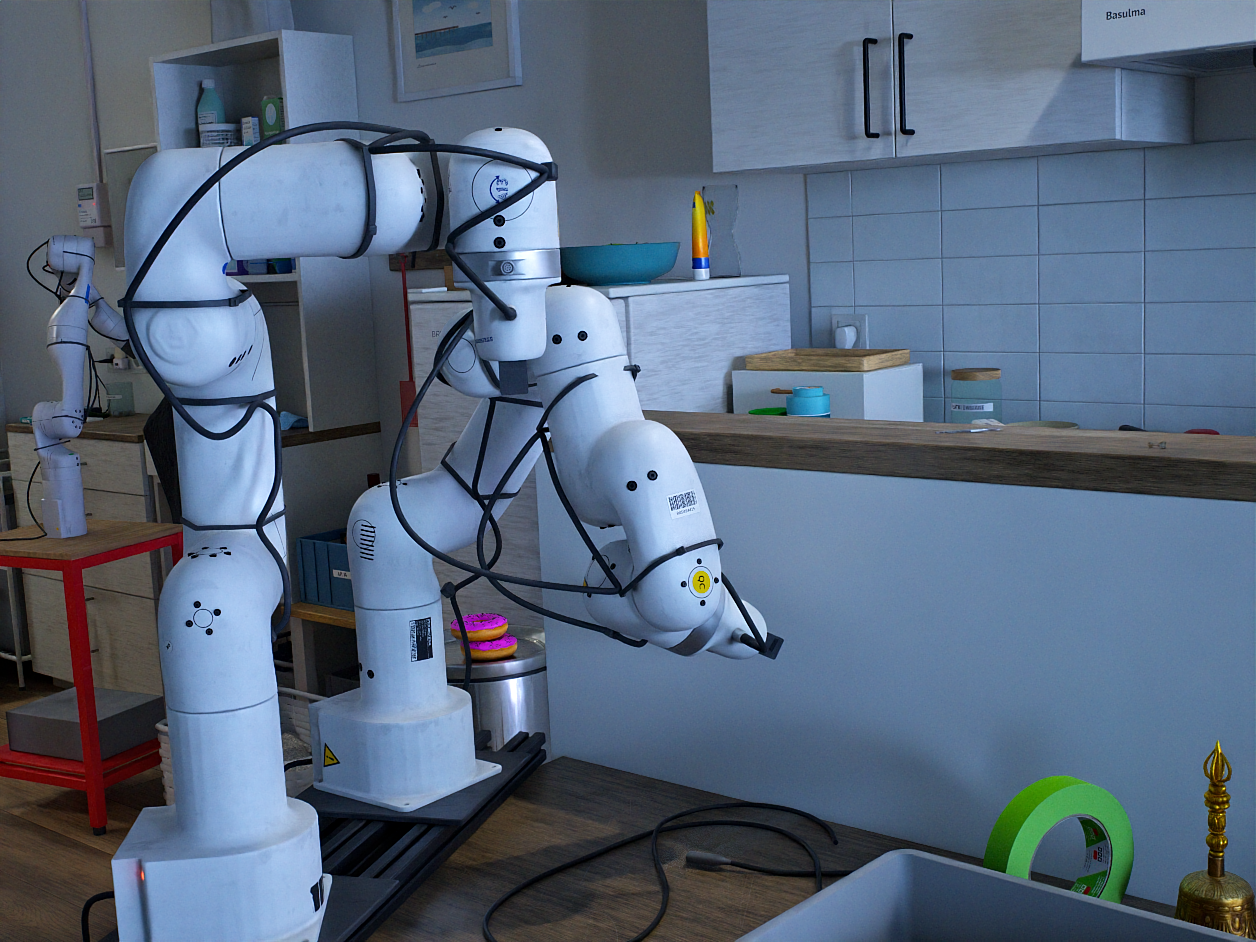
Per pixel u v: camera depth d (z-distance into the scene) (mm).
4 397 5508
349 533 1387
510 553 3022
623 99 3463
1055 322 2860
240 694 1095
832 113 2736
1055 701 1231
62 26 4916
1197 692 1153
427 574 1392
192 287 1054
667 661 1495
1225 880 1081
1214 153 2628
